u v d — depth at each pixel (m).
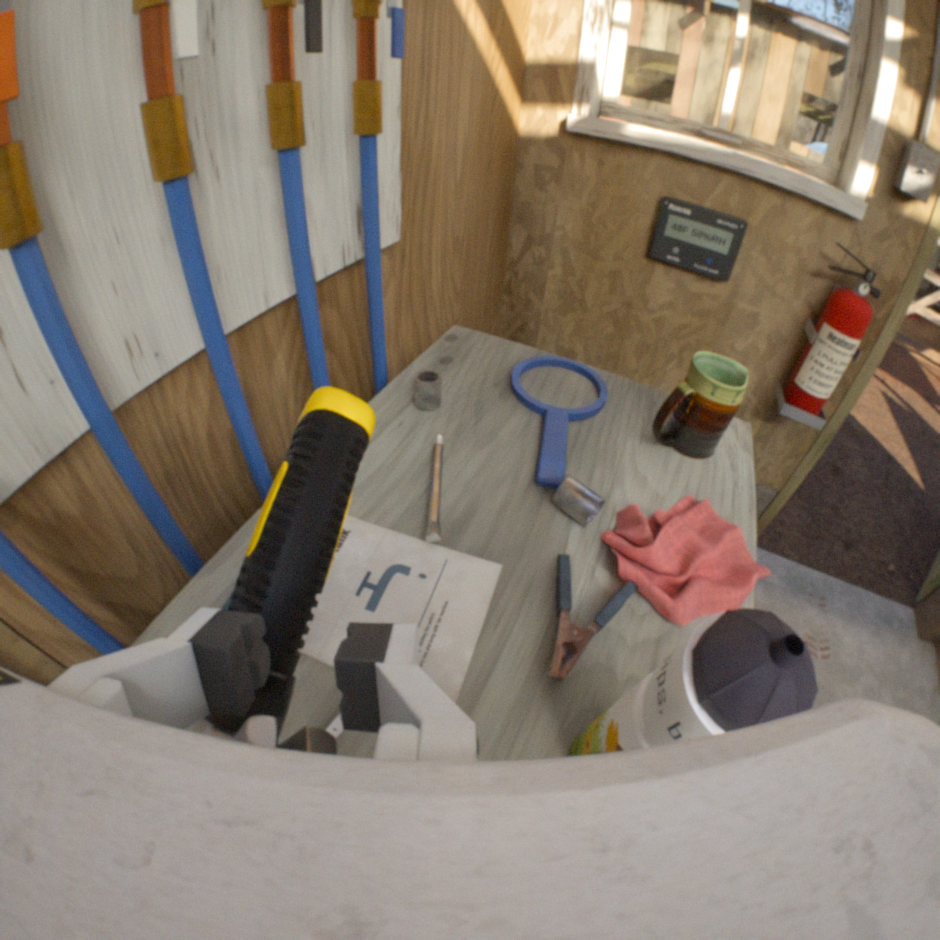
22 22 0.104
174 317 0.343
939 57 0.297
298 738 0.072
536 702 0.306
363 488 0.456
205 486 0.471
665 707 0.153
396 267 0.679
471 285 0.978
